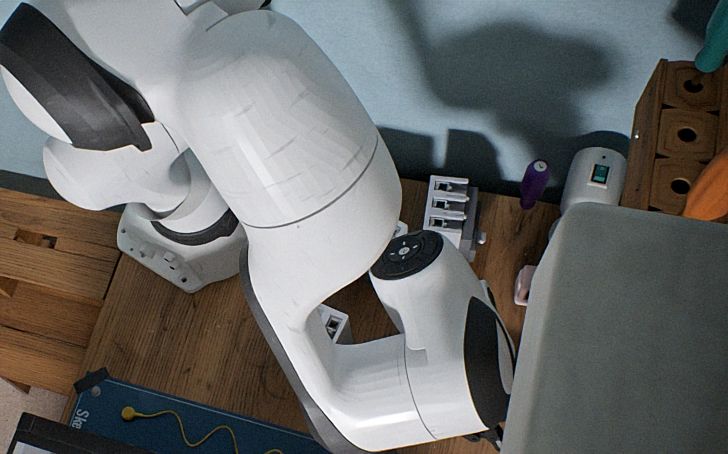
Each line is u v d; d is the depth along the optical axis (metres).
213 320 1.074
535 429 0.062
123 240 1.145
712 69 0.558
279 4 0.871
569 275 0.065
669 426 0.059
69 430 0.844
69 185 0.776
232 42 0.422
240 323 1.064
